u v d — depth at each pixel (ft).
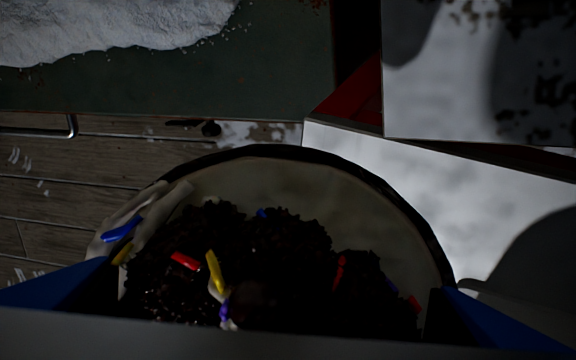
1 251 5.902
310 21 1.689
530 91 0.929
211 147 4.371
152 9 1.741
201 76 1.902
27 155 5.169
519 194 1.101
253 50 1.794
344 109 1.271
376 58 1.648
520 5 0.885
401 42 0.976
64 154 4.986
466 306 0.330
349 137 1.188
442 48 0.955
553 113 0.929
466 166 1.119
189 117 1.989
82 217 5.219
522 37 0.901
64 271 0.322
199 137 4.378
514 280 1.177
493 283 1.197
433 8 0.935
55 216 5.354
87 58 2.049
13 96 2.263
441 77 0.975
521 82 0.929
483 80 0.951
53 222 5.399
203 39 1.844
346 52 1.911
